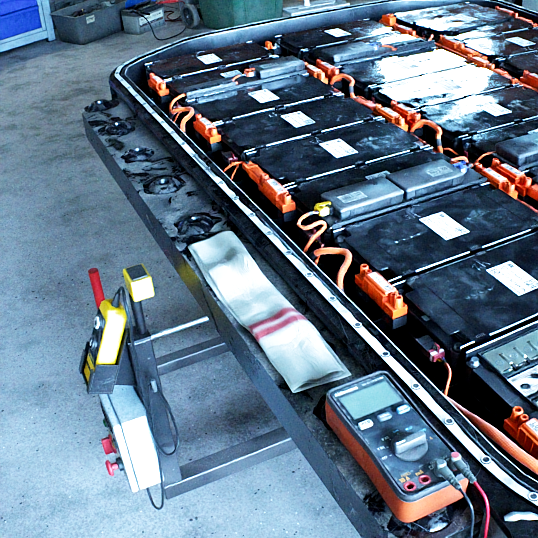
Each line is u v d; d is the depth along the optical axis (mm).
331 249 1208
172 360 2143
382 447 812
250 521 1812
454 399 1029
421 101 1707
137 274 1420
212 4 5225
